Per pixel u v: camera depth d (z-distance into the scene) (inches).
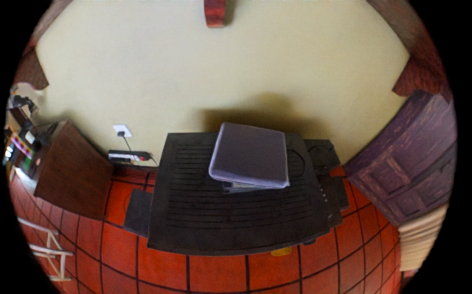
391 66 8.91
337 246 23.33
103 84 12.66
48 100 9.51
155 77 13.87
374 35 6.71
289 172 12.70
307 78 14.58
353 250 21.00
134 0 5.69
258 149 10.57
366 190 31.18
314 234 8.75
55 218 14.65
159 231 8.50
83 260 12.16
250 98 17.56
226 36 10.85
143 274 17.46
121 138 23.02
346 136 25.23
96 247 17.32
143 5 6.53
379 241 19.52
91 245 16.93
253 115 20.15
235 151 10.32
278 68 13.83
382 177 24.95
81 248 14.51
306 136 24.82
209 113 19.53
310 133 24.05
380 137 23.55
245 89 16.38
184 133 14.86
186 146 13.82
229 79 15.15
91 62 9.34
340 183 21.60
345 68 12.29
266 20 9.30
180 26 9.44
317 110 19.09
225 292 17.89
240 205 10.59
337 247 23.13
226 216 9.95
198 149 13.69
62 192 10.77
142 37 9.44
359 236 23.46
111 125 19.59
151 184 33.21
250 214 10.13
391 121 19.79
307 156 14.02
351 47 9.59
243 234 9.09
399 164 18.10
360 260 17.83
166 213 9.55
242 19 9.35
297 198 11.04
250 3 7.91
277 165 9.79
